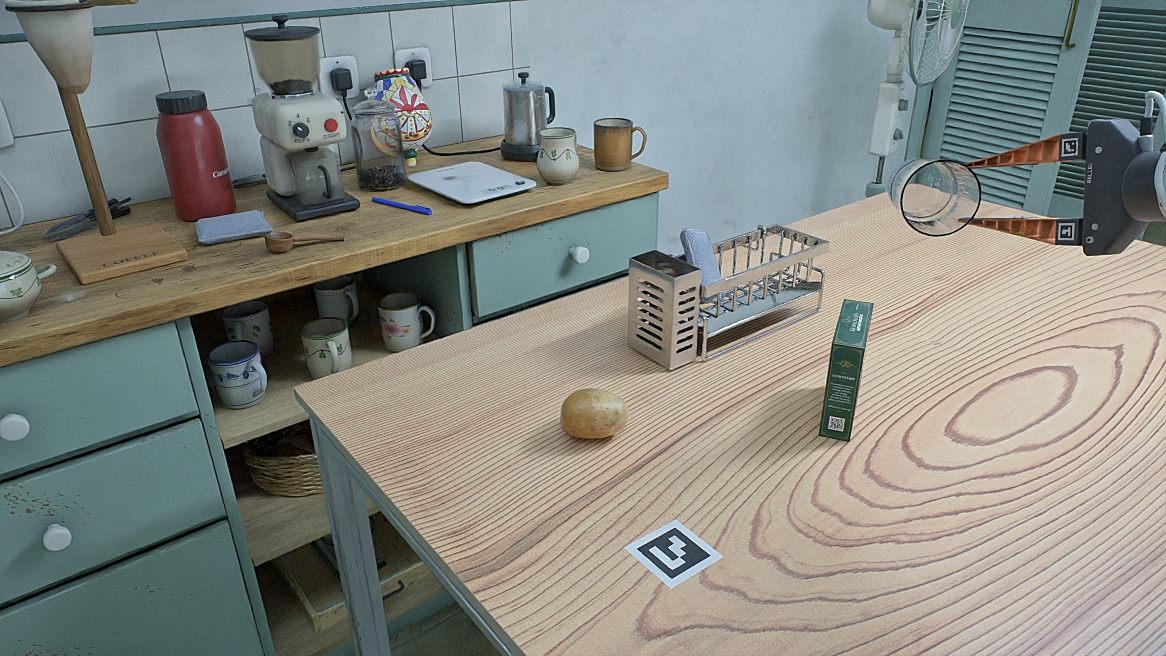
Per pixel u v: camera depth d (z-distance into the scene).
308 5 1.597
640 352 1.182
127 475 1.205
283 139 1.354
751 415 1.040
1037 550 0.816
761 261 1.328
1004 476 0.923
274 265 1.247
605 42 2.072
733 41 2.353
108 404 1.152
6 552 1.137
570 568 0.801
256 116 1.427
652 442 0.990
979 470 0.933
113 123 1.453
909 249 1.542
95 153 1.452
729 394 1.086
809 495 0.897
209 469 1.282
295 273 1.244
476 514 0.875
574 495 0.902
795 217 2.841
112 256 1.240
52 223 1.431
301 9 1.591
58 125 1.403
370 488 0.994
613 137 1.638
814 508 0.877
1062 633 0.723
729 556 0.814
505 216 1.451
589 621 0.741
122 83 1.440
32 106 1.371
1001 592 0.767
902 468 0.938
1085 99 3.584
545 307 1.333
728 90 2.411
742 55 2.396
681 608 0.754
